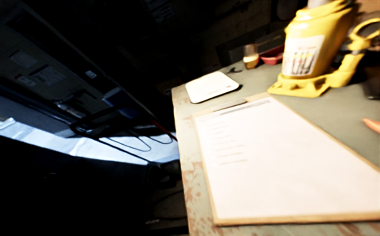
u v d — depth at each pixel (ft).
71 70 6.225
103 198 4.067
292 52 0.819
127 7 4.607
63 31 3.351
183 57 6.309
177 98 1.758
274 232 0.488
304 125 0.748
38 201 4.288
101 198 4.100
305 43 0.733
